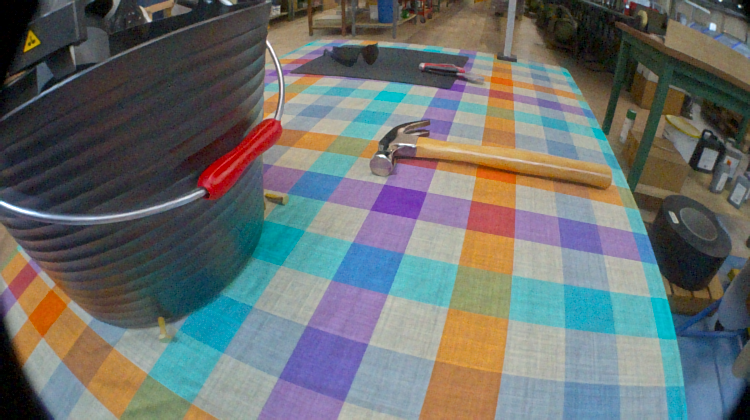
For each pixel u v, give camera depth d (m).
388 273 0.325
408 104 0.647
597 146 0.545
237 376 0.233
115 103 0.138
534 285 0.311
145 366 0.225
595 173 0.423
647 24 1.294
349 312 0.290
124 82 0.137
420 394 0.230
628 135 1.613
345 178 0.448
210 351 0.248
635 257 0.333
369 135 0.543
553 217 0.391
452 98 0.679
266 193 0.411
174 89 0.167
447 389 0.233
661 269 1.093
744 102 0.985
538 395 0.223
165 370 0.226
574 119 0.633
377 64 0.858
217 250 0.264
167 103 0.167
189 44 0.160
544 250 0.348
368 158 0.488
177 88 0.168
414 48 1.028
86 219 0.141
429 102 0.658
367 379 0.240
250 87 0.241
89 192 0.151
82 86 0.117
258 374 0.237
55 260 0.165
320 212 0.394
